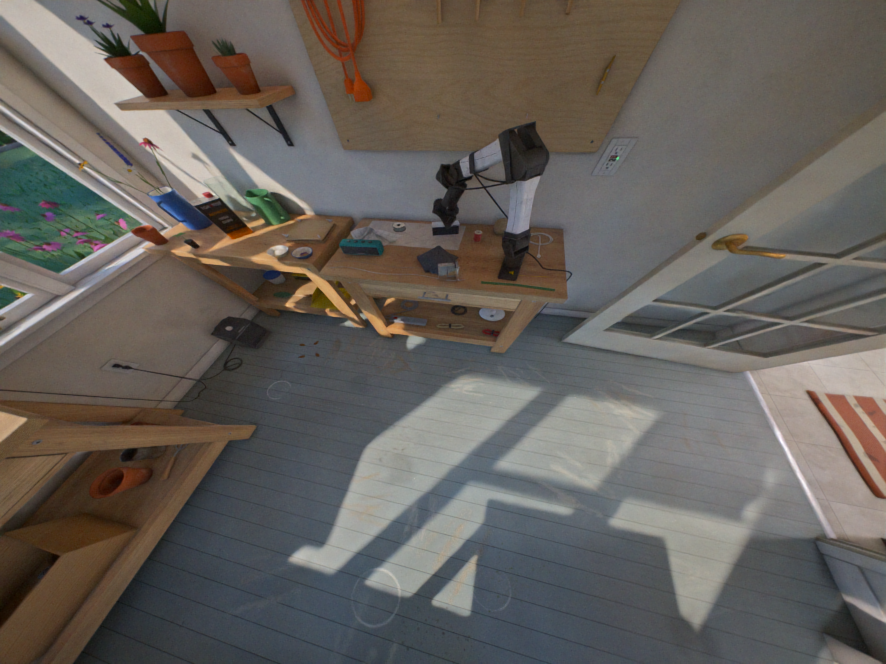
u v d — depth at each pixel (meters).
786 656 0.792
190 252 1.041
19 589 0.831
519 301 0.898
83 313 1.011
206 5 0.581
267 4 0.562
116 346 1.130
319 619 0.894
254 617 0.906
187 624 0.905
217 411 1.386
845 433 1.148
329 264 0.942
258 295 1.614
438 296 0.970
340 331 1.679
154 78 0.678
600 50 0.532
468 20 0.525
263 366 1.546
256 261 1.010
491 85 0.617
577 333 1.376
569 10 0.478
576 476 1.112
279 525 1.064
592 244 1.049
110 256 1.080
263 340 1.649
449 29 0.541
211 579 0.973
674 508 1.027
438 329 1.416
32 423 0.579
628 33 0.504
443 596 0.912
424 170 0.870
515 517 1.037
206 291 1.453
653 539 0.974
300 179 1.000
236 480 1.176
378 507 1.083
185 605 0.934
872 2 0.433
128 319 1.149
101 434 0.728
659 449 1.158
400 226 1.031
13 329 0.864
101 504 0.971
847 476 1.060
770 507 1.013
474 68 0.593
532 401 1.325
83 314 1.012
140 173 1.080
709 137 0.646
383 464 1.183
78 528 0.861
